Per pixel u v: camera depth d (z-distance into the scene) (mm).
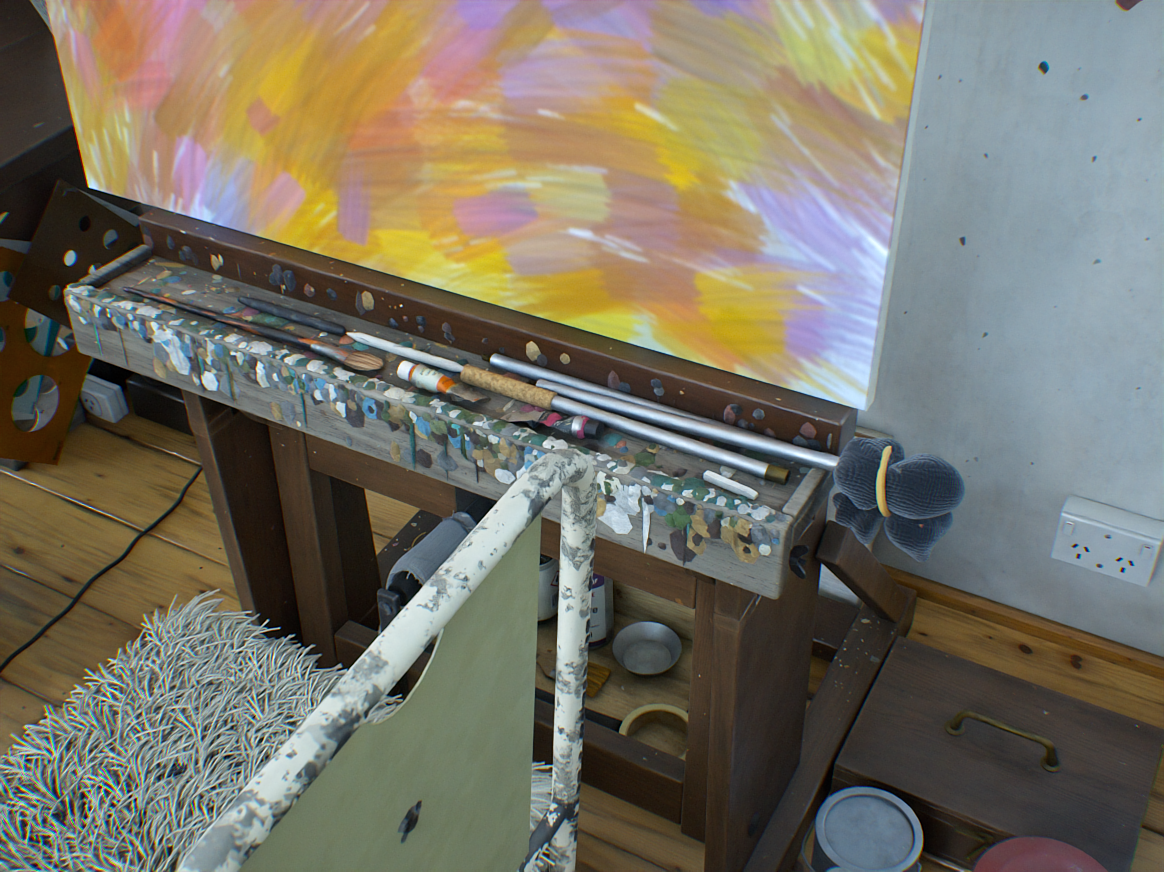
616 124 1019
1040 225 1472
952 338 1609
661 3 949
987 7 1366
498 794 865
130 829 1075
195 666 1189
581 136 1040
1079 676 1732
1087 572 1710
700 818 1437
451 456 1106
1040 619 1780
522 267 1137
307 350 1187
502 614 753
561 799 1001
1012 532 1732
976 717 1528
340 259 1240
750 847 1449
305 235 1247
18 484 2103
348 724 604
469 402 1124
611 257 1086
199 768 1110
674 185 1021
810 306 1017
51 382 2147
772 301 1031
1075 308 1507
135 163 1313
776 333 1045
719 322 1066
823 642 1725
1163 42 1301
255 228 1276
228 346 1177
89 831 1063
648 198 1039
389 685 626
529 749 889
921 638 1791
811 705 1626
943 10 1390
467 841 843
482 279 1167
